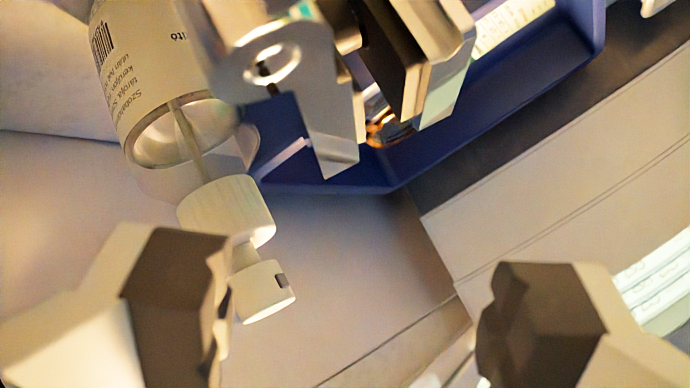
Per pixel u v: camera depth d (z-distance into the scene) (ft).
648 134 1.307
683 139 1.261
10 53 0.471
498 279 0.225
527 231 1.443
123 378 0.172
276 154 0.816
